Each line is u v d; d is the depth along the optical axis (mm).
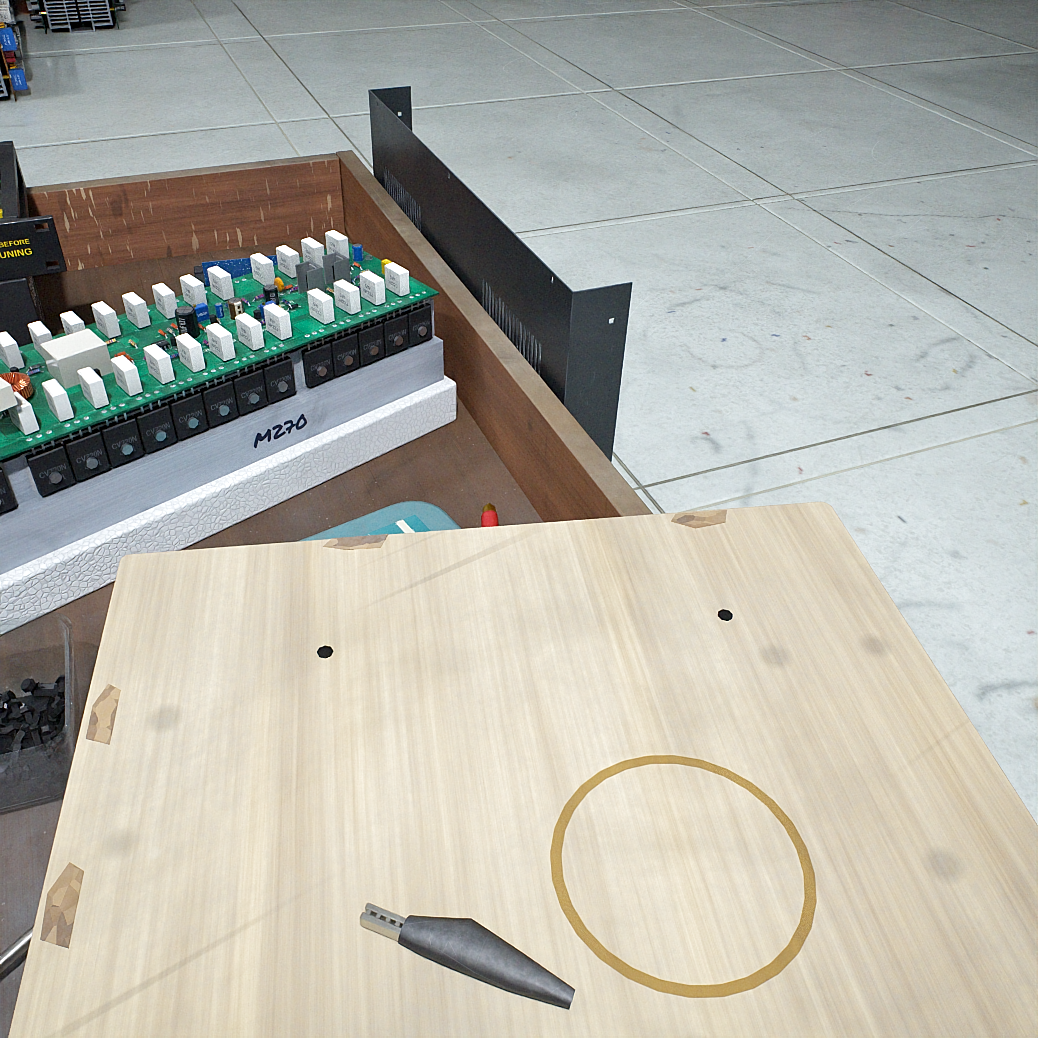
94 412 571
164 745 282
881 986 233
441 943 230
